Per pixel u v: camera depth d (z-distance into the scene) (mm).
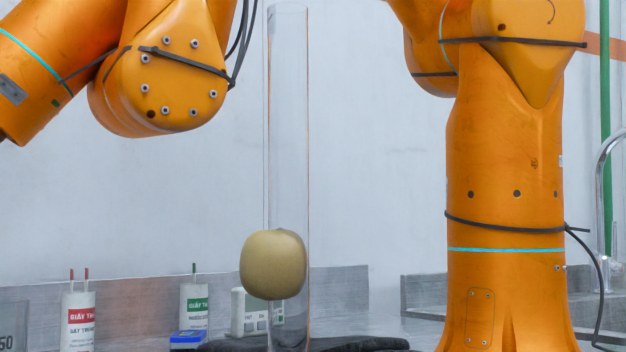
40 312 928
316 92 1322
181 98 692
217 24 724
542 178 790
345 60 1371
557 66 792
